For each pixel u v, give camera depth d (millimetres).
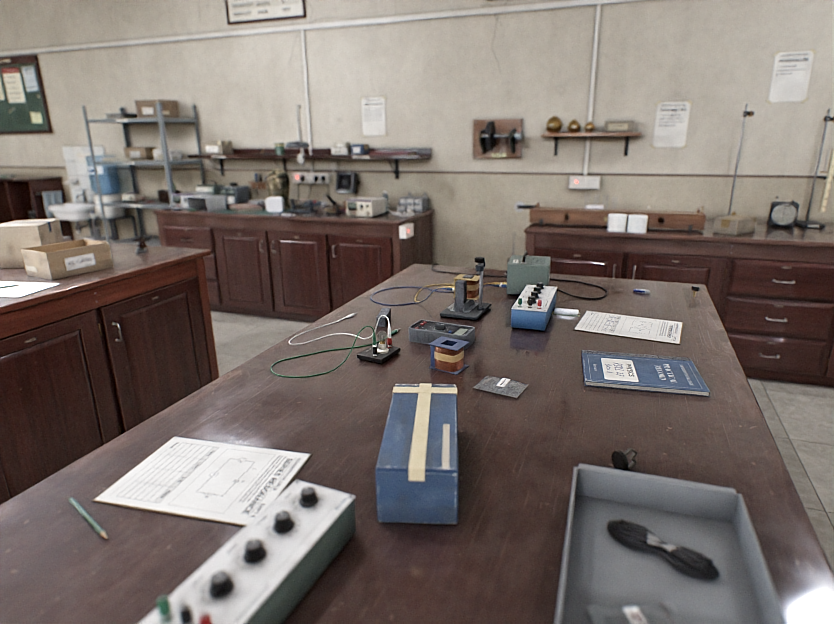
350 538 833
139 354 2628
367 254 4153
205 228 4623
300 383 1359
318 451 1064
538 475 982
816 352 3247
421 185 4630
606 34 3841
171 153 5116
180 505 908
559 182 4236
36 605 719
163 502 916
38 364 2171
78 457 2377
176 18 4978
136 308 2586
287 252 4399
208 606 632
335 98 4672
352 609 708
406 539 830
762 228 3534
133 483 967
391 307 1954
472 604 713
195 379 2998
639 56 3810
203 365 3047
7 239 2569
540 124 4162
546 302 1760
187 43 5013
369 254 4147
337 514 783
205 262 4723
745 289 3281
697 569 740
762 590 690
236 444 1087
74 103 5676
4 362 2049
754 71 3609
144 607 714
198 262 2933
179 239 4749
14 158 6208
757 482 955
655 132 3910
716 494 847
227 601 638
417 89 4408
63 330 2256
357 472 996
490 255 4597
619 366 1405
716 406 1222
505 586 741
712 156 3831
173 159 5144
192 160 5201
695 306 1928
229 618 615
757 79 3615
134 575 767
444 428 947
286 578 678
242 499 921
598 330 1695
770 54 3553
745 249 3232
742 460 1020
